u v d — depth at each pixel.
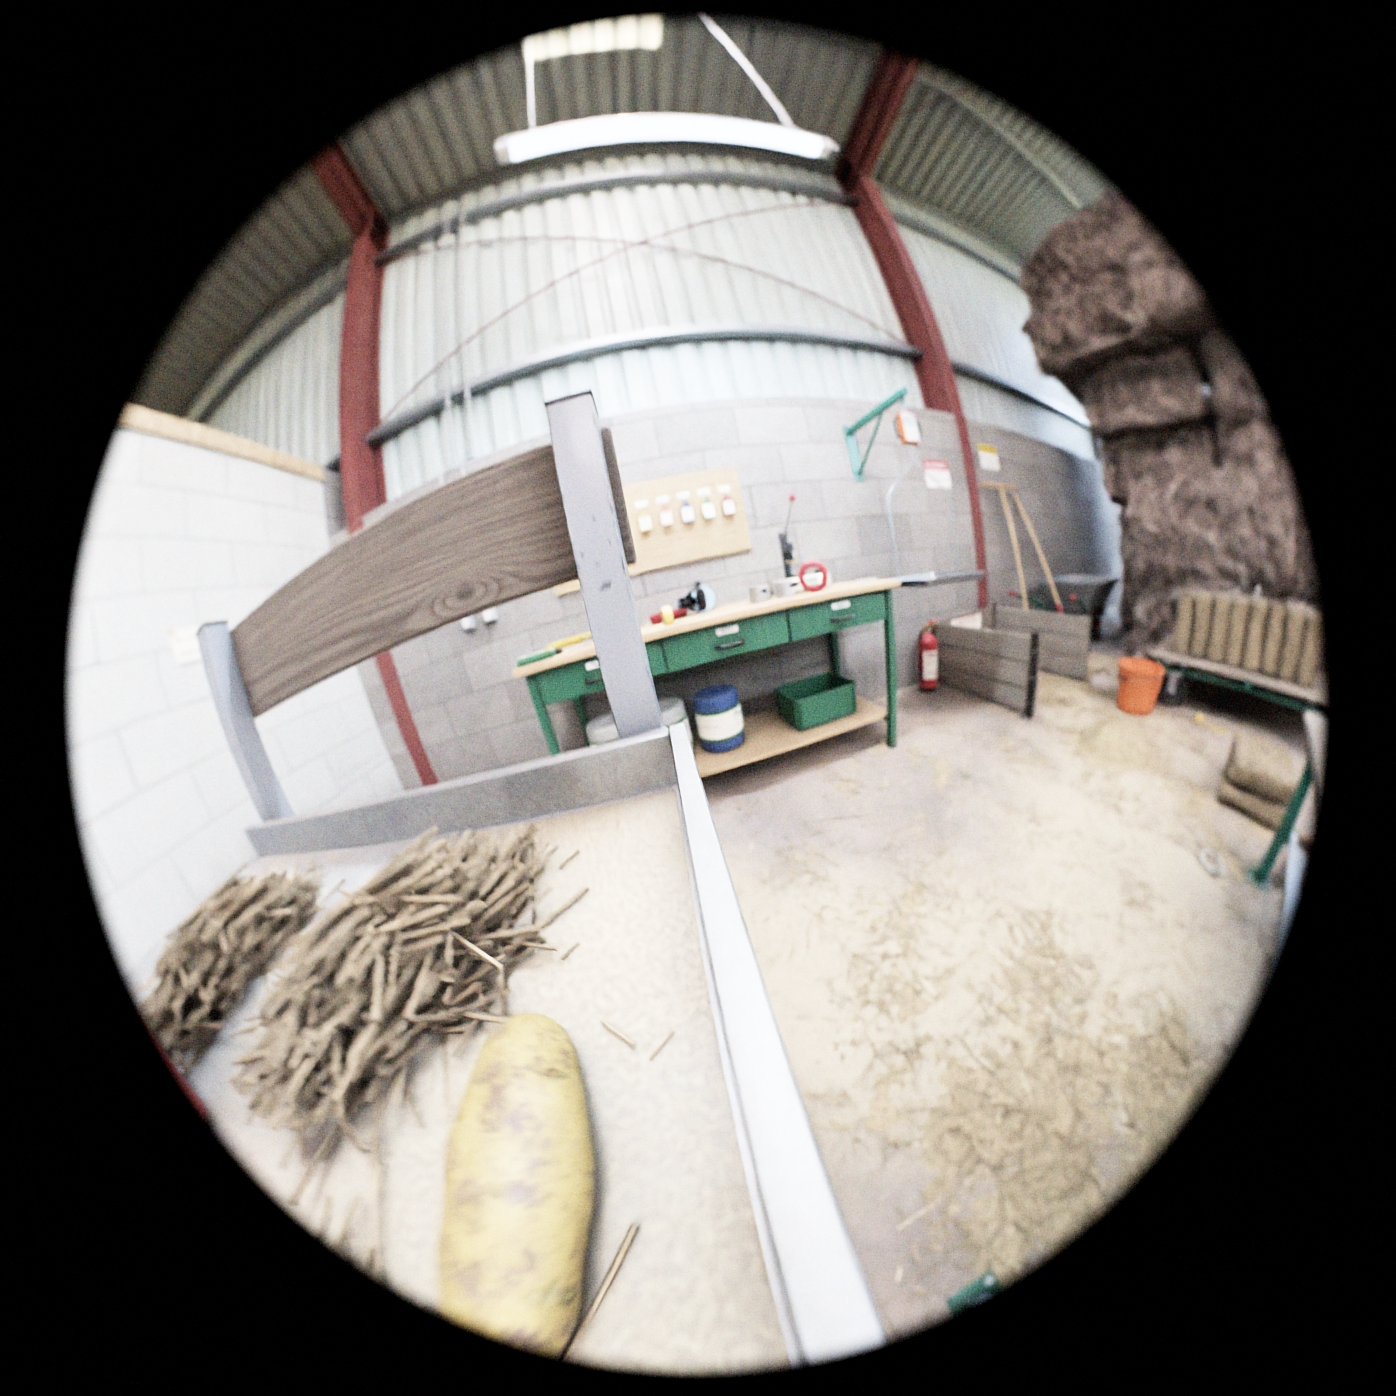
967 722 1.545
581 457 0.214
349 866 0.198
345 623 0.237
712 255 1.451
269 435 1.084
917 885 0.810
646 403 1.754
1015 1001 0.395
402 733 1.727
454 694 1.738
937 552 1.997
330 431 1.294
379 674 1.610
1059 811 0.778
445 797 0.235
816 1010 0.585
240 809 0.628
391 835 0.234
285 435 1.169
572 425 0.206
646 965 0.118
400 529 0.230
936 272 1.565
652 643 1.253
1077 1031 0.253
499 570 0.260
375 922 0.094
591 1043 0.086
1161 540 0.882
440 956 0.106
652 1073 0.075
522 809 0.248
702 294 1.556
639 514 1.660
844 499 1.814
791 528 1.817
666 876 0.169
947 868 0.819
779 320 1.676
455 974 0.106
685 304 1.594
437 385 1.462
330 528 1.328
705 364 1.739
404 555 0.237
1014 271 1.512
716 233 1.388
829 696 1.597
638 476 1.621
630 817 0.230
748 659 1.974
